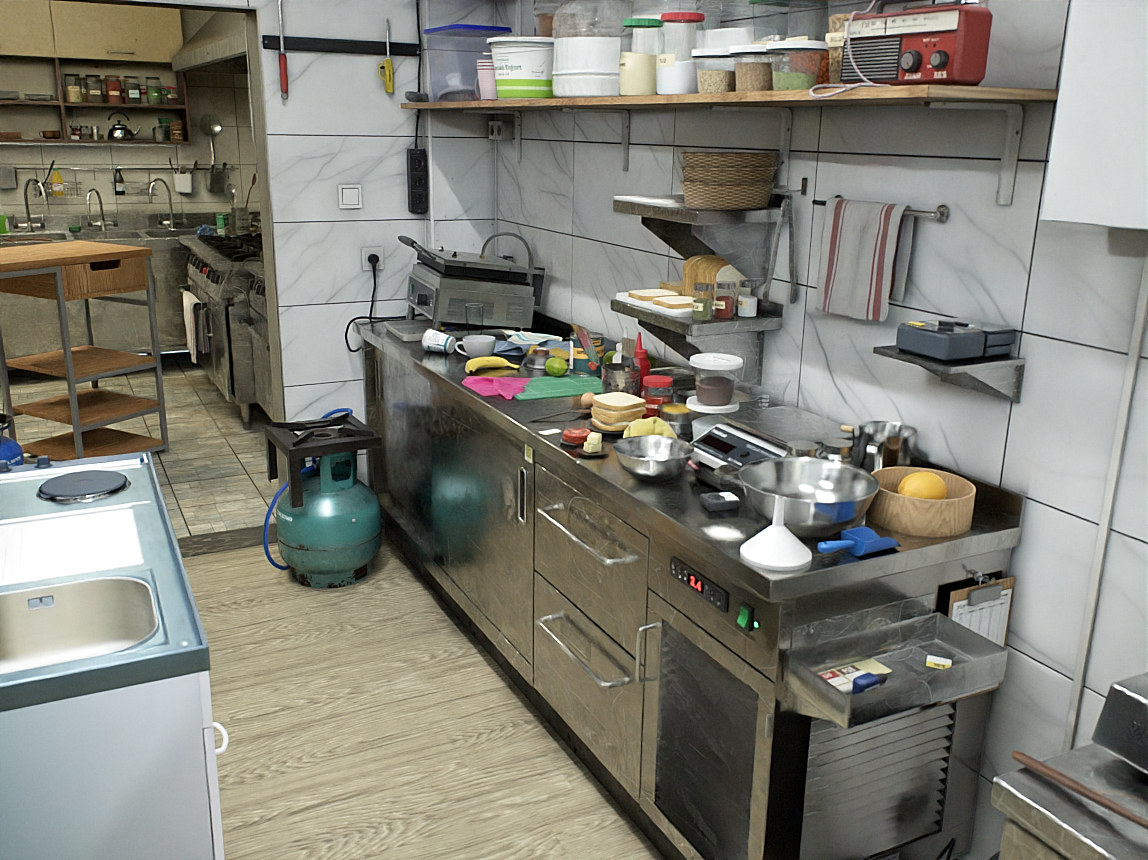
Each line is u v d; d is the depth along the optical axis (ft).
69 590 6.029
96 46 20.565
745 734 6.144
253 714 9.318
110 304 20.856
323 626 10.951
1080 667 6.058
